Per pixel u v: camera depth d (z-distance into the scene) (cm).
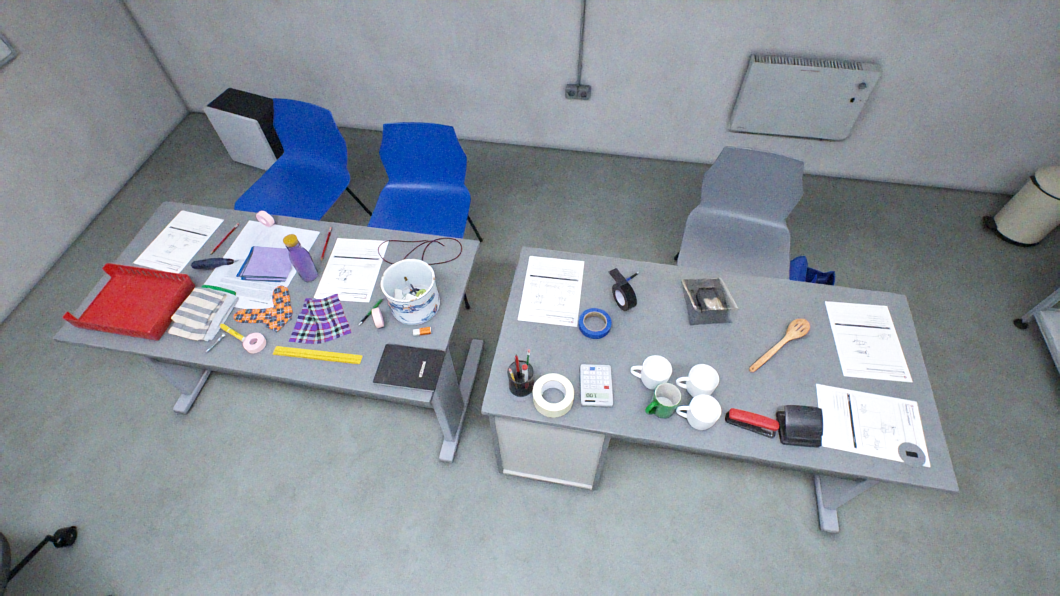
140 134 357.4
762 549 214.0
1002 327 270.1
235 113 325.0
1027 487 225.0
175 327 194.4
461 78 330.8
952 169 317.5
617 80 312.5
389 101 354.7
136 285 207.6
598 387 175.4
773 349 182.5
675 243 308.4
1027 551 211.0
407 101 352.0
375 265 210.5
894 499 223.6
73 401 260.5
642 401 174.2
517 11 291.4
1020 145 298.2
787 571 209.2
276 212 268.2
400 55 326.1
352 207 332.7
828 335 186.5
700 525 219.9
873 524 218.2
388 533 221.4
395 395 177.8
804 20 268.1
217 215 229.1
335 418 251.6
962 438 237.8
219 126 337.3
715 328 189.5
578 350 185.8
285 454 242.1
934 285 286.2
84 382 266.4
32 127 290.8
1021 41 257.4
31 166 293.0
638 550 215.1
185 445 245.9
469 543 218.3
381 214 263.5
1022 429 239.4
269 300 202.0
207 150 368.8
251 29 331.1
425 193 272.6
